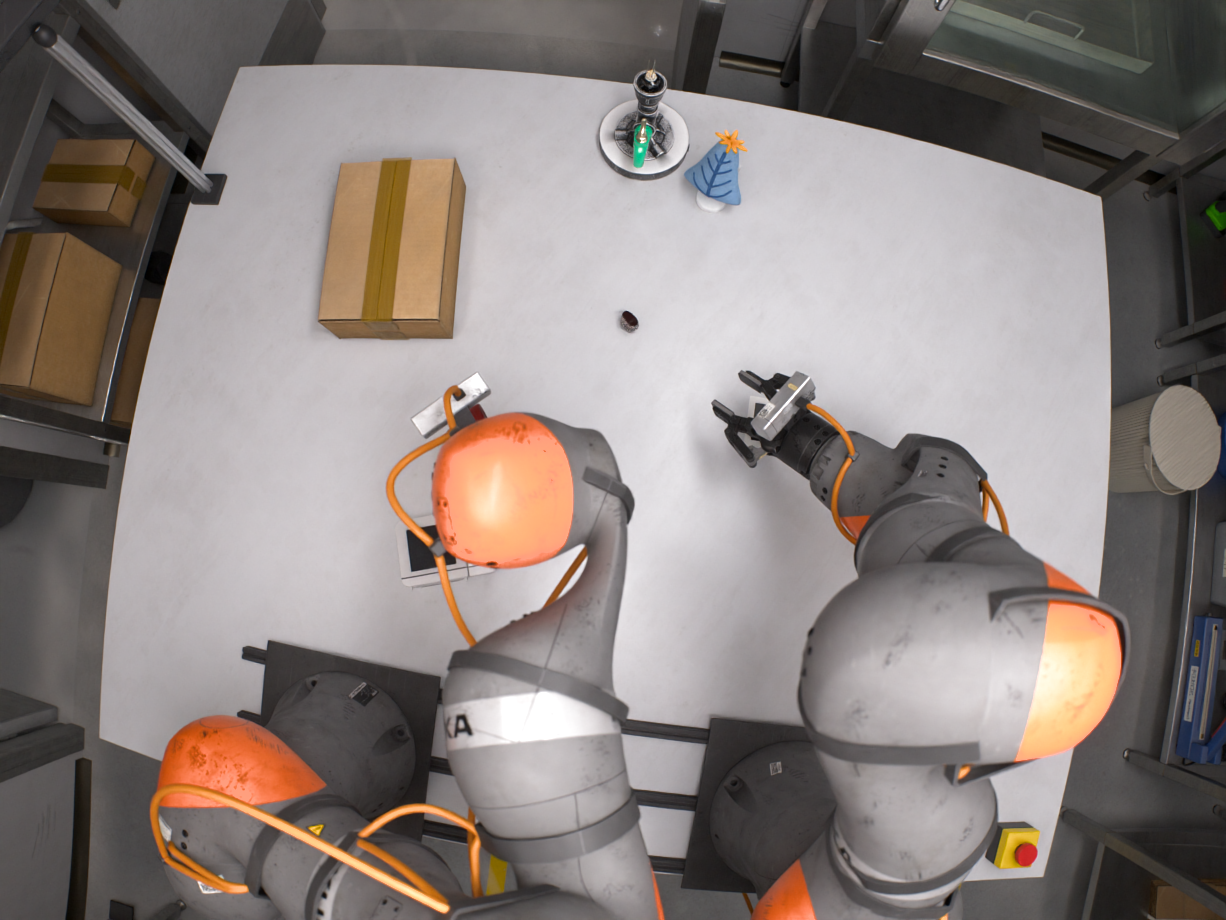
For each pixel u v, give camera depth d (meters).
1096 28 1.151
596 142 1.136
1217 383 1.801
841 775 0.450
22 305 1.158
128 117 0.839
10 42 0.624
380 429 1.079
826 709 0.429
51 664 1.865
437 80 1.150
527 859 0.469
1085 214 1.137
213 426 1.077
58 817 1.702
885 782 0.433
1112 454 1.838
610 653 0.538
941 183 1.137
